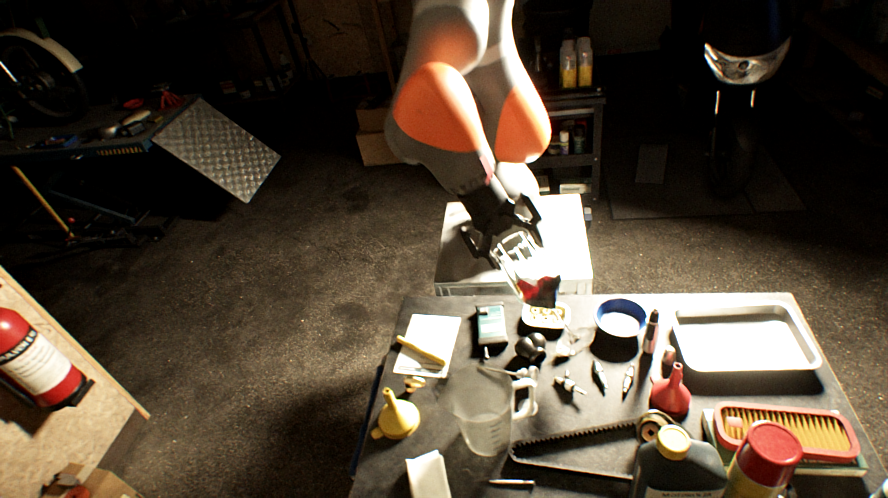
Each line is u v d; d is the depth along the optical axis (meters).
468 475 0.896
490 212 0.839
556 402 0.977
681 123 2.855
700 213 2.594
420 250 2.758
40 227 3.741
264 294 2.699
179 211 3.489
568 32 2.322
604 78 4.031
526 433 0.938
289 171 3.729
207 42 4.581
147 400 2.268
